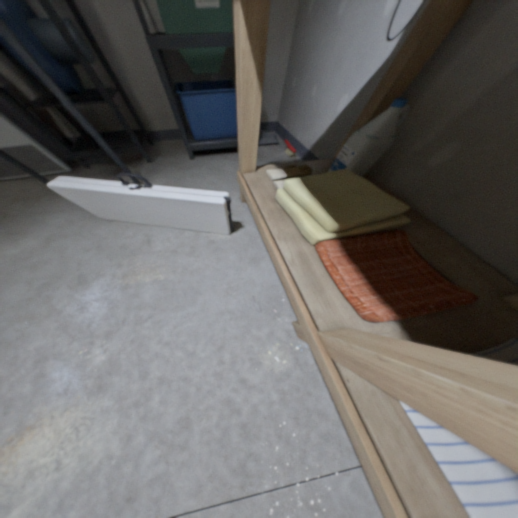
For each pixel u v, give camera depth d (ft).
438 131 1.670
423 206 1.955
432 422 0.905
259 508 1.194
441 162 1.708
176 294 2.138
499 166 1.376
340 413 1.118
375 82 2.104
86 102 2.910
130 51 3.175
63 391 1.591
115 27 2.892
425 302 1.253
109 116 4.101
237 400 1.534
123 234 2.758
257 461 1.321
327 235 1.504
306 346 1.771
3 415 1.499
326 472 1.284
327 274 1.472
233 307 2.031
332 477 1.269
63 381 1.635
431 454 0.861
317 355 1.255
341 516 1.170
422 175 1.888
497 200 1.431
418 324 1.223
